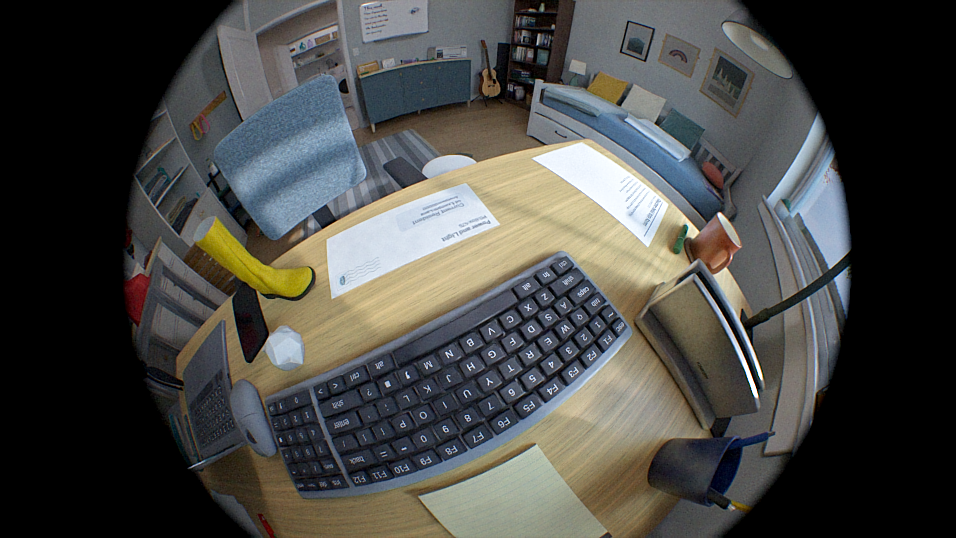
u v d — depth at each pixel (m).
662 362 0.178
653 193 0.368
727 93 0.496
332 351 0.174
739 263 0.416
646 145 1.072
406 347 0.170
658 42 0.734
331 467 0.087
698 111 0.912
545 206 0.304
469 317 0.189
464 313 0.197
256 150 0.255
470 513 0.091
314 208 0.510
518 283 0.218
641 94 1.266
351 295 0.211
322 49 1.846
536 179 0.342
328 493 0.068
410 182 0.436
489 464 0.129
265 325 0.167
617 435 0.138
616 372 0.178
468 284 0.229
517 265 0.245
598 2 0.786
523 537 0.069
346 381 0.144
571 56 1.674
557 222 0.287
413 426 0.129
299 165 0.387
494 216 0.286
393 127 2.121
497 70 2.396
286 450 0.080
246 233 1.153
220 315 0.152
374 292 0.216
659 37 0.677
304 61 1.789
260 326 0.160
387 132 2.037
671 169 0.988
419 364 0.162
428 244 0.253
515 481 0.114
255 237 1.131
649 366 0.178
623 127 1.157
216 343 0.116
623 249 0.269
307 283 0.198
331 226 0.267
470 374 0.159
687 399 0.143
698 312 0.136
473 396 0.148
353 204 1.320
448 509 0.092
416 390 0.153
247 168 0.258
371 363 0.158
